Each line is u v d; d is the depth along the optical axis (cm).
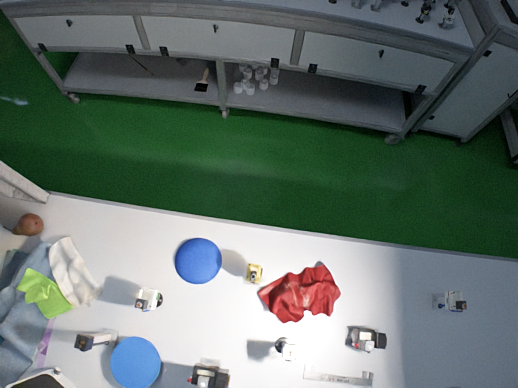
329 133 197.9
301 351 67.9
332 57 135.8
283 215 174.0
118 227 78.0
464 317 71.5
